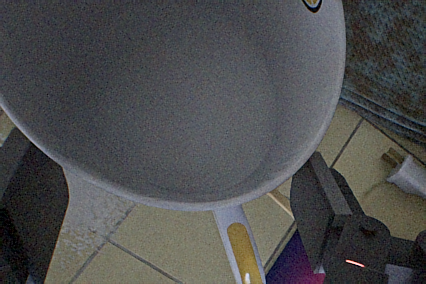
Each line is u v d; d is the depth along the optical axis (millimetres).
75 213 267
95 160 107
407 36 343
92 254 268
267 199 304
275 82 152
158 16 143
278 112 156
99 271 268
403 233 334
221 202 92
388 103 325
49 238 91
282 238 305
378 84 329
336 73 94
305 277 305
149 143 153
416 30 345
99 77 142
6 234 73
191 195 142
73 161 83
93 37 133
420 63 343
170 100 152
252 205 300
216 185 163
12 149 83
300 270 304
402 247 96
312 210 106
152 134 152
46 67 105
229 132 161
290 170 95
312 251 108
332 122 325
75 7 113
